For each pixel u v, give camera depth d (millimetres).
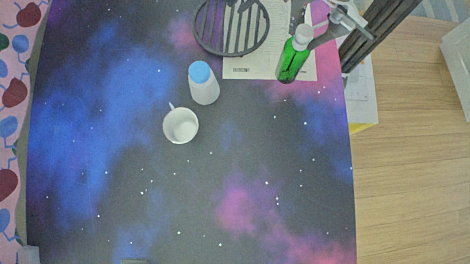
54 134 531
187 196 518
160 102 548
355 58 737
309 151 538
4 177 459
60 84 550
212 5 589
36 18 554
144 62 562
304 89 560
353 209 520
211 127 541
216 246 503
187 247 501
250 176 527
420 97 1432
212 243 504
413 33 1506
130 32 574
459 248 1285
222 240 505
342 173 532
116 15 581
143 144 532
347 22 335
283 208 518
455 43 1275
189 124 538
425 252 1281
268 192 523
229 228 510
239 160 532
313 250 505
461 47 1243
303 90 559
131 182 519
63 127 534
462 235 1299
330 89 561
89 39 570
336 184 528
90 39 570
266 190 523
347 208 521
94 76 555
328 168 533
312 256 503
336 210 520
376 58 1463
